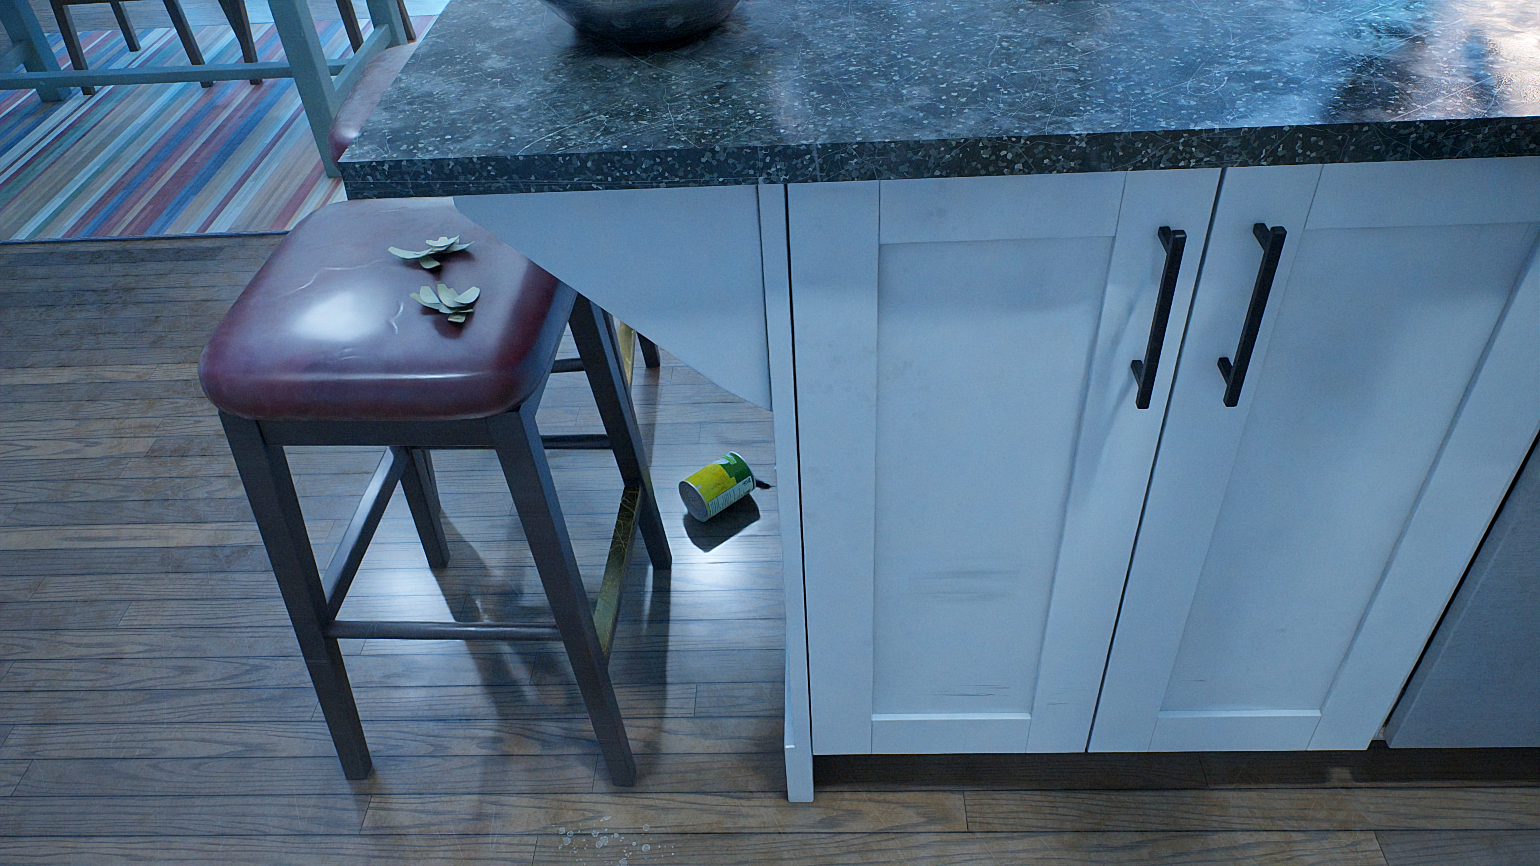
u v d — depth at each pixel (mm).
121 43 3621
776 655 1578
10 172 2920
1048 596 1143
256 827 1414
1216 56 851
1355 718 1253
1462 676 1199
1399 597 1118
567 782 1439
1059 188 831
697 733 1486
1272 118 766
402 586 1719
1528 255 866
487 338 1066
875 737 1301
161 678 1607
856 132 784
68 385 2178
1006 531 1082
